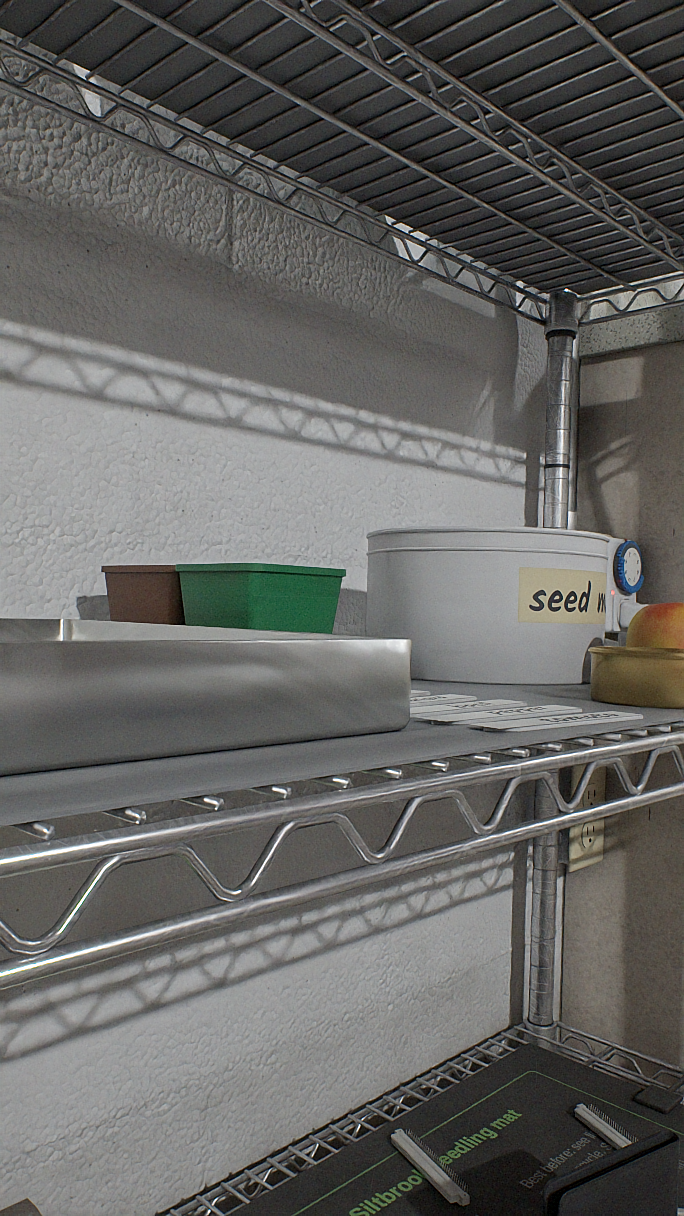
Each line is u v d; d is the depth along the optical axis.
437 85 0.586
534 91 0.589
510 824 0.993
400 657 0.344
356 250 0.802
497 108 0.598
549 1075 0.848
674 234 0.785
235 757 0.278
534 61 0.557
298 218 0.717
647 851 0.999
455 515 0.910
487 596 0.587
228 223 0.701
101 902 0.635
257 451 0.726
